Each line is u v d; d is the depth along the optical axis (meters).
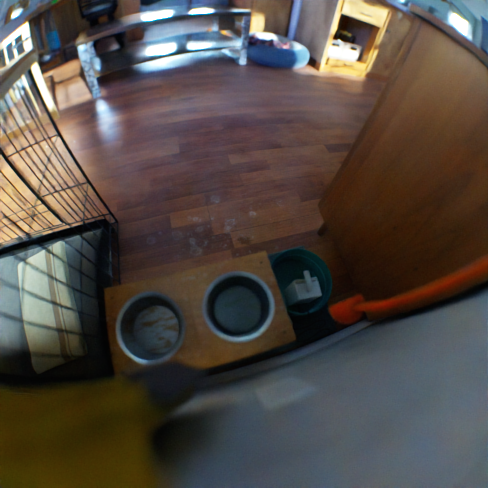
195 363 0.415
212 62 1.501
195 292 0.487
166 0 2.348
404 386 0.136
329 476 0.070
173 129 1.037
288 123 1.131
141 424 0.101
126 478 0.051
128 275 0.681
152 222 0.780
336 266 0.754
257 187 0.891
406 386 0.134
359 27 1.418
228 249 0.754
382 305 0.291
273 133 1.073
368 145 0.426
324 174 0.963
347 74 1.669
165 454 0.139
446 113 0.230
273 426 0.166
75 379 0.490
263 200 0.862
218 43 1.365
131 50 1.289
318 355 0.455
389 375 0.177
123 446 0.073
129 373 0.142
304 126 1.133
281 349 0.606
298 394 0.227
